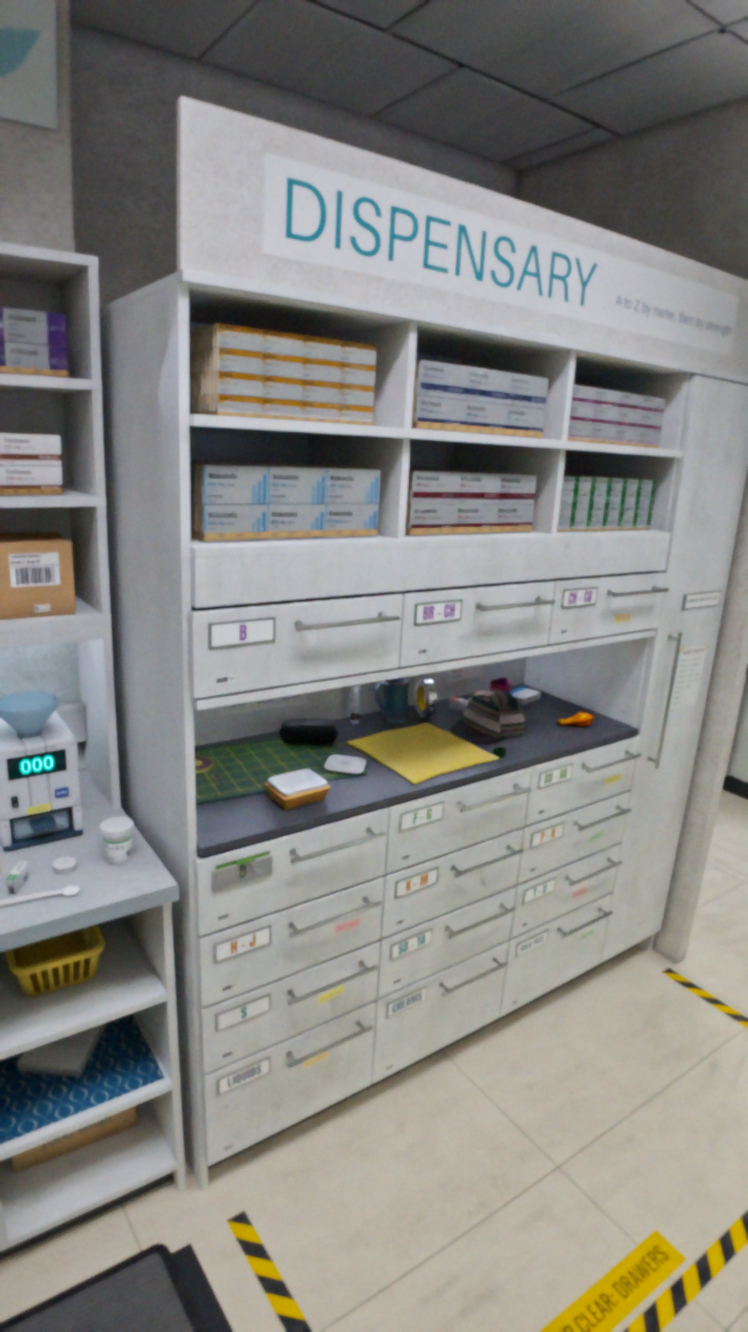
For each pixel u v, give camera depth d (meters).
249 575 1.404
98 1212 1.709
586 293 1.715
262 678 1.478
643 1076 2.208
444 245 1.464
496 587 1.781
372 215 1.360
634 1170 1.897
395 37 1.960
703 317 1.982
